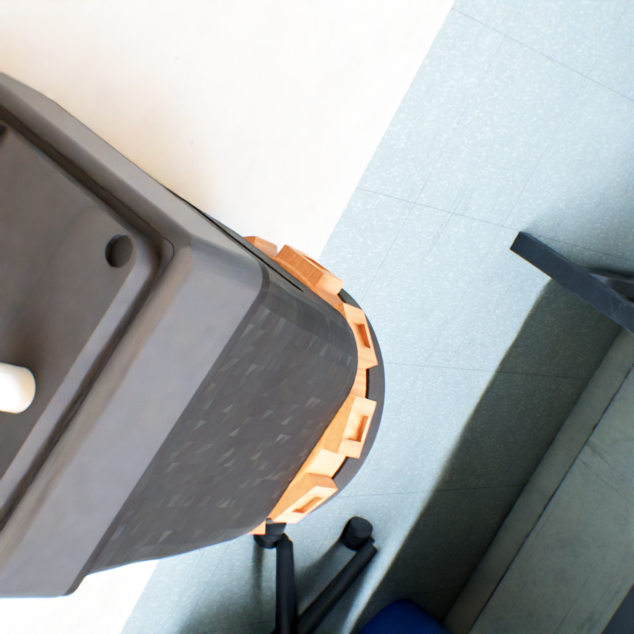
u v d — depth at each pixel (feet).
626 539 9.858
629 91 8.051
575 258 8.783
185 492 0.607
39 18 0.610
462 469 9.368
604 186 8.507
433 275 7.631
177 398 0.543
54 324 0.504
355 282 7.106
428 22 0.812
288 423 0.644
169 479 0.587
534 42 7.039
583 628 10.013
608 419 10.008
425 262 7.492
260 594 8.292
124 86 0.669
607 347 9.979
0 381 0.487
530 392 9.455
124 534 0.584
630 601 9.553
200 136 0.727
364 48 0.783
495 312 8.413
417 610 9.796
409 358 7.967
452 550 10.044
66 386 0.500
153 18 0.657
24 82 0.624
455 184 7.263
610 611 9.894
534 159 7.707
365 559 8.432
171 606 7.620
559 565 10.165
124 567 0.908
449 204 7.333
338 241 6.788
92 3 0.626
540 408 9.733
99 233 0.501
